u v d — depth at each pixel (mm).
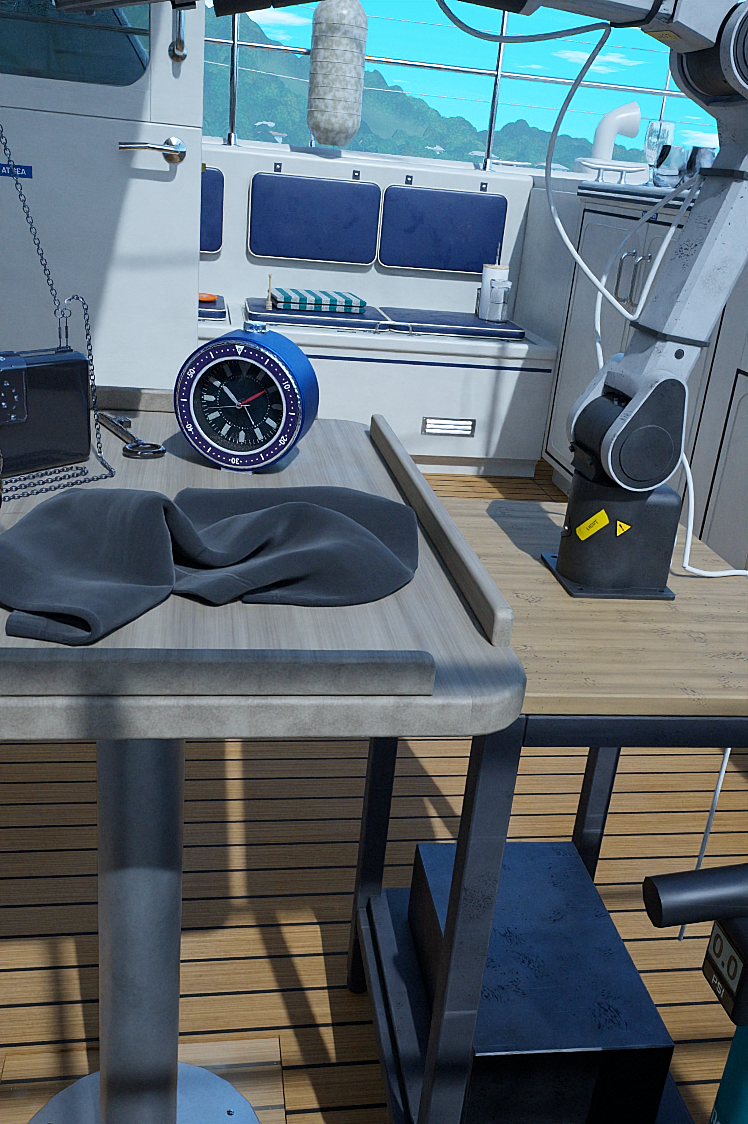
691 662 722
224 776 1634
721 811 1670
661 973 1314
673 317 759
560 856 1117
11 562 578
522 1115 894
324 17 3187
